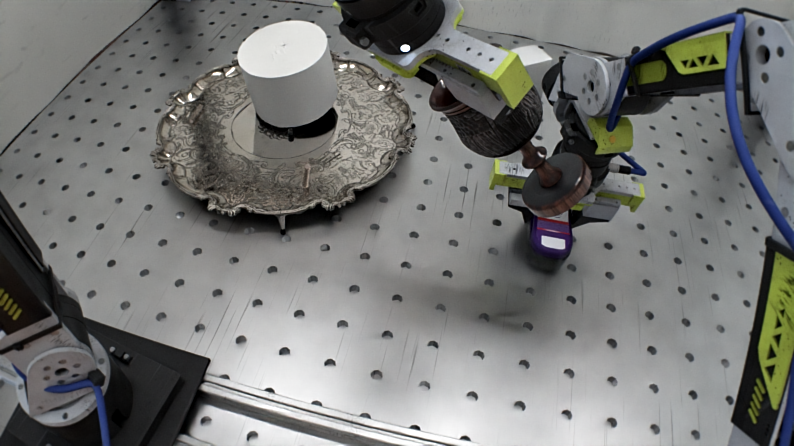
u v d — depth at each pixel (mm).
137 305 589
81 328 381
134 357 501
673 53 344
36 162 745
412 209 706
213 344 562
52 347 347
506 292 623
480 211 709
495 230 687
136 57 946
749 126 887
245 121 785
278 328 580
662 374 552
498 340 580
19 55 747
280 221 656
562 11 973
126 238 654
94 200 696
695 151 822
